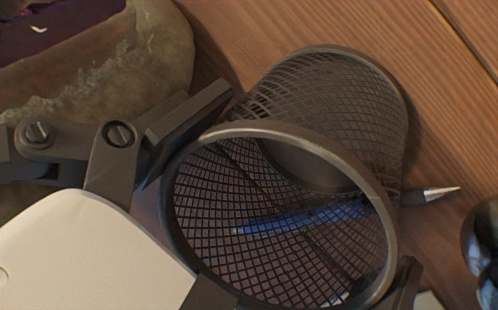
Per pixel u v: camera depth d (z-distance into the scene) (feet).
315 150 0.340
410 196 0.650
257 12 0.624
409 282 0.406
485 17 0.500
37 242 0.239
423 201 0.642
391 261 0.367
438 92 0.579
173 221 0.474
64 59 0.459
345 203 0.665
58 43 0.462
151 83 0.555
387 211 0.344
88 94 0.473
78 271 0.240
